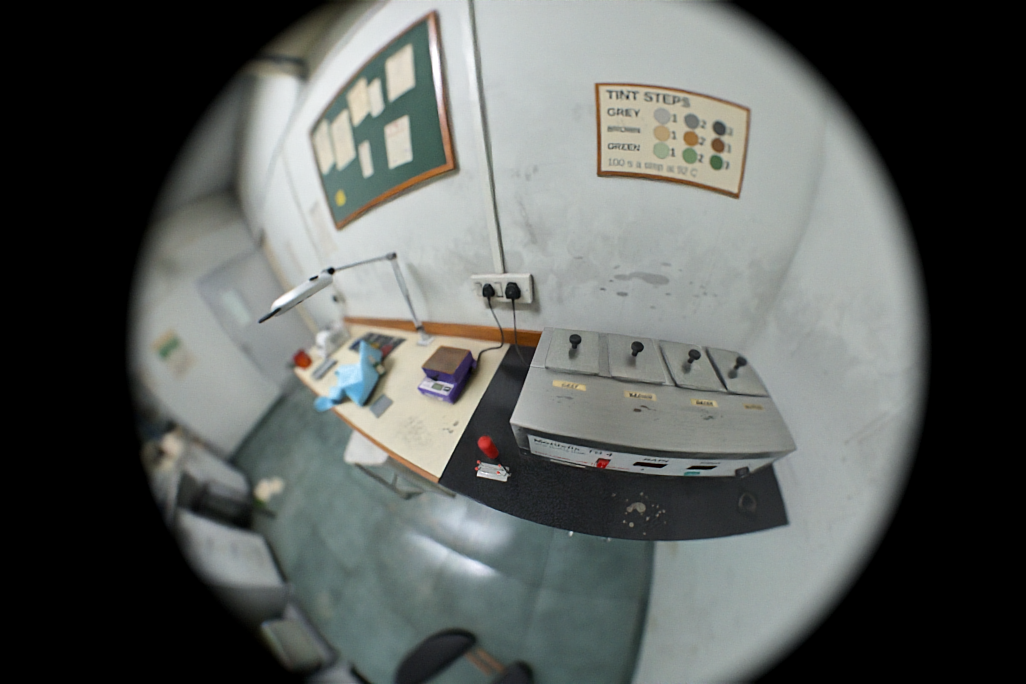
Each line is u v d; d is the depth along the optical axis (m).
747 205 0.214
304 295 0.220
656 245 0.372
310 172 0.381
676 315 0.466
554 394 0.308
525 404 0.298
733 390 0.244
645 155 0.248
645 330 0.533
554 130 0.268
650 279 0.431
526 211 0.415
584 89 0.187
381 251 0.615
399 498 0.927
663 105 0.159
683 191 0.269
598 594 0.489
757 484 0.214
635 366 0.324
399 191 0.422
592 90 0.185
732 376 0.266
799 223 0.155
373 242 0.593
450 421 0.478
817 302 0.159
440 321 0.790
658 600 0.331
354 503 0.843
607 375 0.328
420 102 0.233
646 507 0.271
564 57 0.139
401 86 0.191
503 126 0.280
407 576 0.554
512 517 0.867
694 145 0.191
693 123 0.160
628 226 0.368
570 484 0.335
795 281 0.217
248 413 1.045
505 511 0.304
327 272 0.304
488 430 0.452
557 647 0.289
